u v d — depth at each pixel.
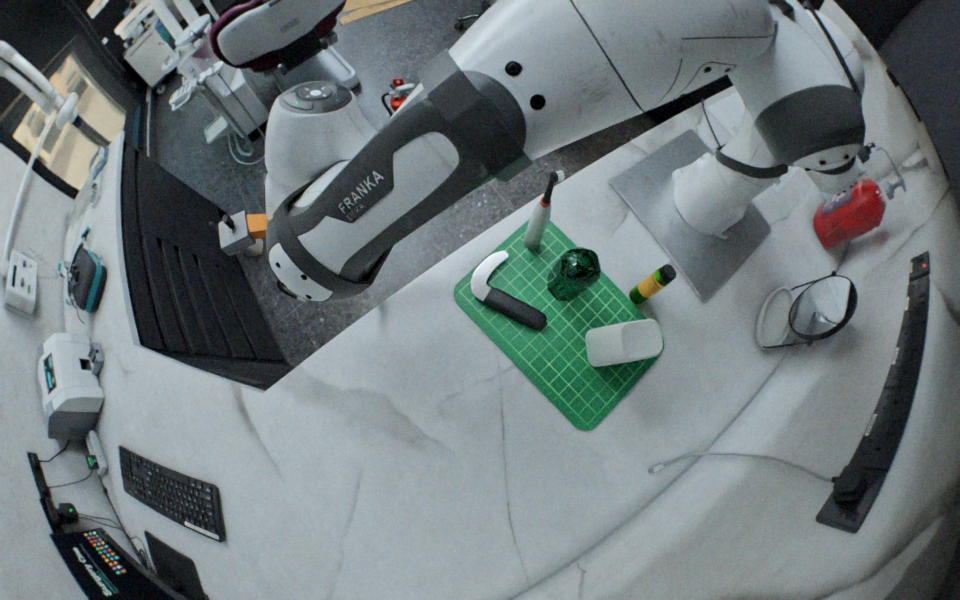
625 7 0.105
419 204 0.188
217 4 1.924
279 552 0.528
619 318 0.597
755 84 0.143
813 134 0.121
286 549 0.530
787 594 0.170
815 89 0.102
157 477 0.524
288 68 1.235
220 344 1.040
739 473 0.427
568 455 0.563
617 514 0.542
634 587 0.371
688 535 0.396
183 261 1.041
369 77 1.824
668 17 0.100
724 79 1.072
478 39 0.139
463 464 0.562
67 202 0.690
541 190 1.671
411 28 1.907
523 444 0.567
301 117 0.232
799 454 0.343
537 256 0.616
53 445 0.334
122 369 0.588
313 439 0.569
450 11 1.939
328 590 0.516
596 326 0.595
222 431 0.569
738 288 0.609
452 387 0.584
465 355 0.593
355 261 0.234
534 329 0.595
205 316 1.032
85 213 0.683
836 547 0.158
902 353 0.227
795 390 0.467
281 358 1.435
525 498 0.551
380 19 1.940
